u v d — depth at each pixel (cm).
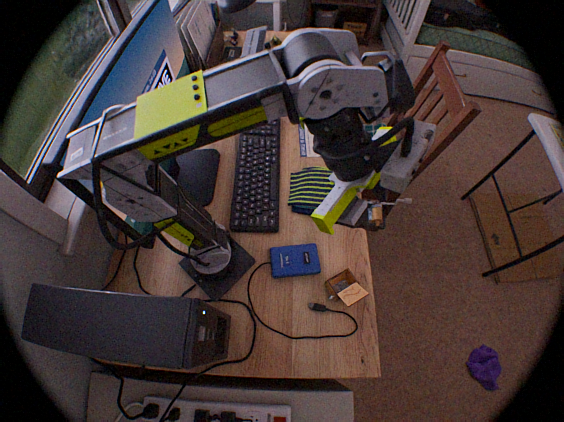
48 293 35.5
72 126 32.2
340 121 26.5
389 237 149.9
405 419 108.5
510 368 115.6
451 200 161.6
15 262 38.7
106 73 37.9
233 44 109.4
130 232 48.8
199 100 22.6
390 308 132.0
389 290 136.2
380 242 148.5
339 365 55.9
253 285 63.9
